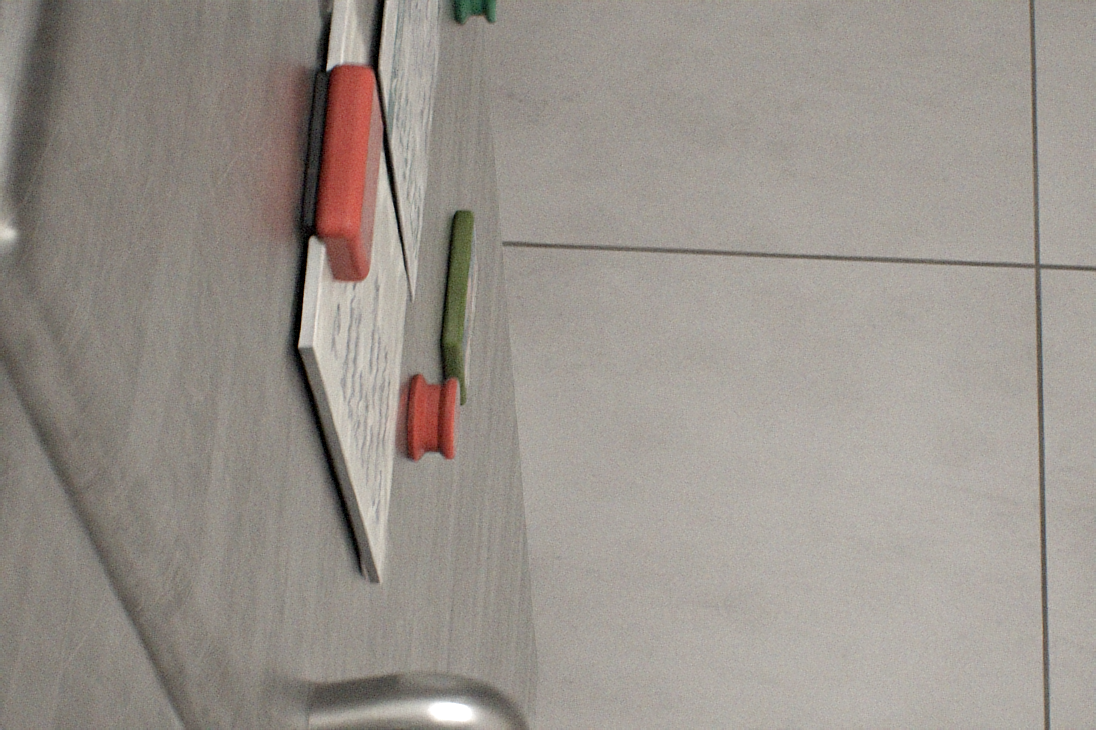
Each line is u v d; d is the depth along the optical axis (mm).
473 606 1347
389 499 854
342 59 689
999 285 2347
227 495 576
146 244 476
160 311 491
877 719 2179
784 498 2264
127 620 489
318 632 739
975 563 2236
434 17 964
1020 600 2221
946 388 2305
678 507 2263
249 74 580
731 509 2261
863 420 2294
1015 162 2400
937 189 2389
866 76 2441
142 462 482
